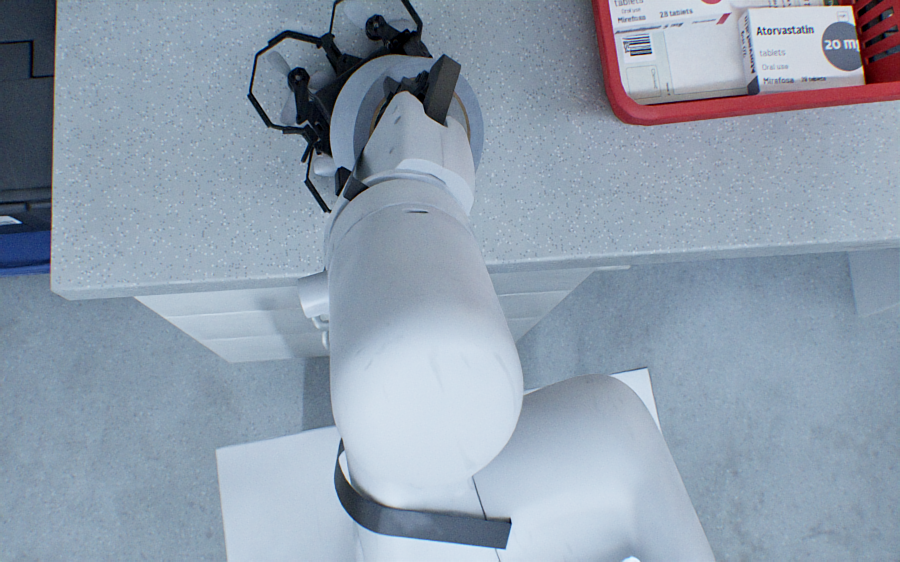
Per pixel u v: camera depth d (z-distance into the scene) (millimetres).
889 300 1566
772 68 713
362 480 332
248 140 695
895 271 1543
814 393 1640
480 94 718
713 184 718
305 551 734
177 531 1504
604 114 723
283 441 750
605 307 1641
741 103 652
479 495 343
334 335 336
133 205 677
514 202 702
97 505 1502
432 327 302
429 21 726
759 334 1654
